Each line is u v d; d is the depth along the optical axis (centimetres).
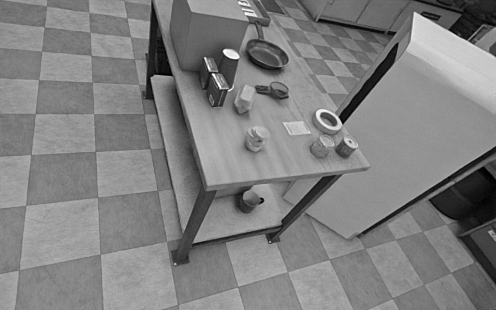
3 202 127.1
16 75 172.2
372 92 115.2
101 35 222.1
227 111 96.0
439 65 101.0
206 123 89.2
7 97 160.8
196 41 93.6
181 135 161.9
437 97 105.6
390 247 184.6
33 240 121.9
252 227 140.1
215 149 83.7
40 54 189.1
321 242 169.6
